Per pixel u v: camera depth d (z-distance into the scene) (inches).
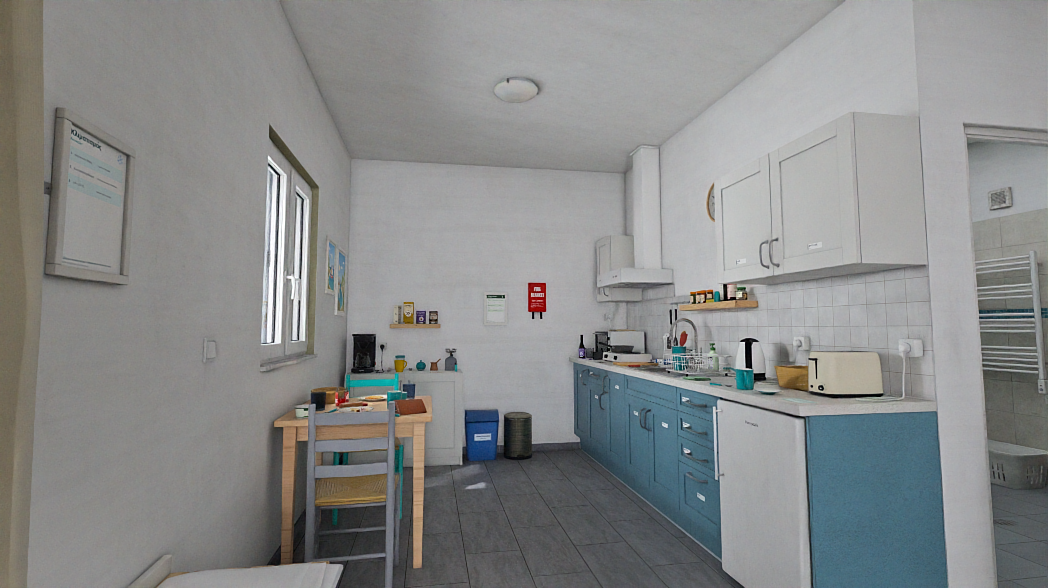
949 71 85.16
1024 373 158.23
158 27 55.30
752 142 126.63
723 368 129.35
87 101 44.03
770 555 82.19
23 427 29.70
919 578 77.07
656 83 131.96
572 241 203.18
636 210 180.01
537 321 198.27
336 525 121.36
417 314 186.28
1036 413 154.99
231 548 77.93
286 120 104.70
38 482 39.01
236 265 78.53
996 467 152.11
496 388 193.55
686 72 126.28
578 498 140.39
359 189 190.23
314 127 129.95
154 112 54.71
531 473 164.51
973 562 78.87
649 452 130.09
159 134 55.77
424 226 193.40
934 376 80.26
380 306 188.38
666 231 172.03
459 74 127.18
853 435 76.93
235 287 78.23
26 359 29.82
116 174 47.68
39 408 39.01
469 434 179.90
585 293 202.50
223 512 74.68
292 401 112.08
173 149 58.85
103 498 46.88
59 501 41.26
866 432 77.36
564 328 199.94
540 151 182.83
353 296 186.98
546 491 146.41
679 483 114.46
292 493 96.71
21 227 29.76
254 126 85.76
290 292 114.79
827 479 75.63
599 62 121.48
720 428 96.65
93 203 44.47
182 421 61.83
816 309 104.58
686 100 141.86
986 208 169.95
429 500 138.85
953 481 79.33
